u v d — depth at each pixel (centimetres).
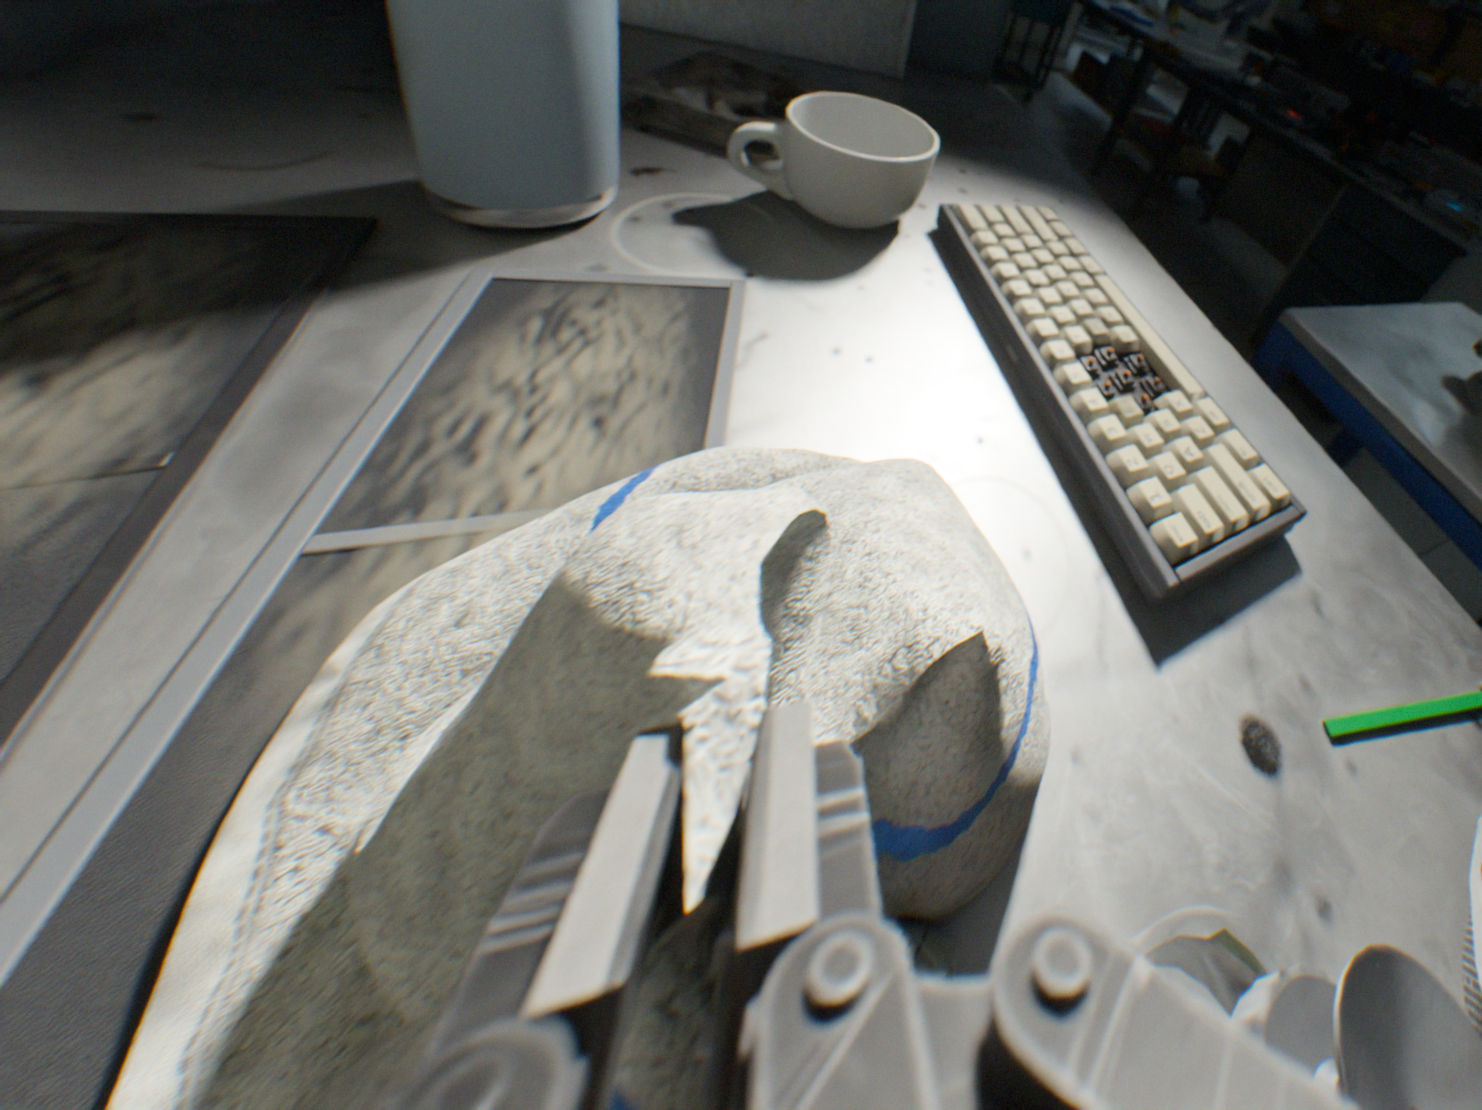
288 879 12.0
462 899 9.8
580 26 26.4
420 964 9.8
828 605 13.8
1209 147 297.6
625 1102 6.3
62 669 13.5
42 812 12.1
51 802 12.2
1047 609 23.1
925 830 12.3
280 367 20.7
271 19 37.2
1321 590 28.7
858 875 6.1
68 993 10.6
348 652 14.8
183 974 10.9
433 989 9.8
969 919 15.5
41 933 11.0
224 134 28.3
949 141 60.2
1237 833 19.1
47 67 27.9
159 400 18.4
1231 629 25.2
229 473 17.7
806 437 25.7
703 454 19.5
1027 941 5.1
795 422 26.1
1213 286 252.3
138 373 18.8
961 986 5.1
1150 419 31.2
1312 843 19.6
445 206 27.7
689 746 6.9
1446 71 216.4
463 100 25.1
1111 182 316.8
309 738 13.4
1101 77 386.2
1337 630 27.1
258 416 19.2
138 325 20.0
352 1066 7.6
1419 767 23.1
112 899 11.5
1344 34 241.5
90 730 13.1
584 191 30.4
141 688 13.9
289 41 36.0
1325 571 29.8
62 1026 10.4
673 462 19.2
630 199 34.9
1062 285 38.9
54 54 28.3
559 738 9.1
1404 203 173.7
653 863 5.6
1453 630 29.5
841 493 16.9
